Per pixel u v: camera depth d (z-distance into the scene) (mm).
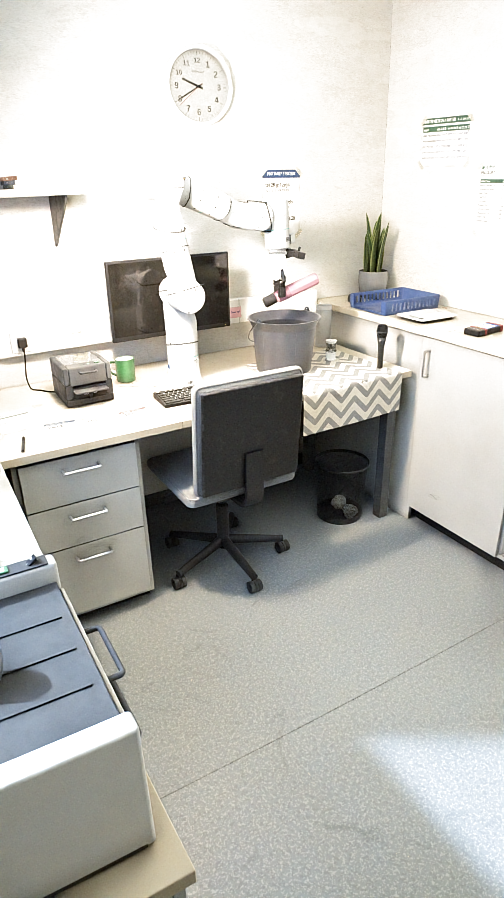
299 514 2922
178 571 2380
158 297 2438
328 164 2849
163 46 2290
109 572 2172
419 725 1777
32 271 2345
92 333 2507
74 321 2451
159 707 1860
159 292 2323
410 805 1543
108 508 2077
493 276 2609
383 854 1426
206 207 2207
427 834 1469
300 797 1573
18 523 1354
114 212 2426
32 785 557
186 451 2501
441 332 2388
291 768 1655
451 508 2565
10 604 833
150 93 2330
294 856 1428
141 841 668
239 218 2286
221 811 1540
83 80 2193
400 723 1786
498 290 2604
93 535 2084
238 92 2506
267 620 2226
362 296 2887
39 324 2403
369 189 3019
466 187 2620
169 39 2292
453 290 2821
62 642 763
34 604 832
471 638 2112
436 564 2524
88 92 2217
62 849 608
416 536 2724
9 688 692
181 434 2875
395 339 2656
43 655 741
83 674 712
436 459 2578
